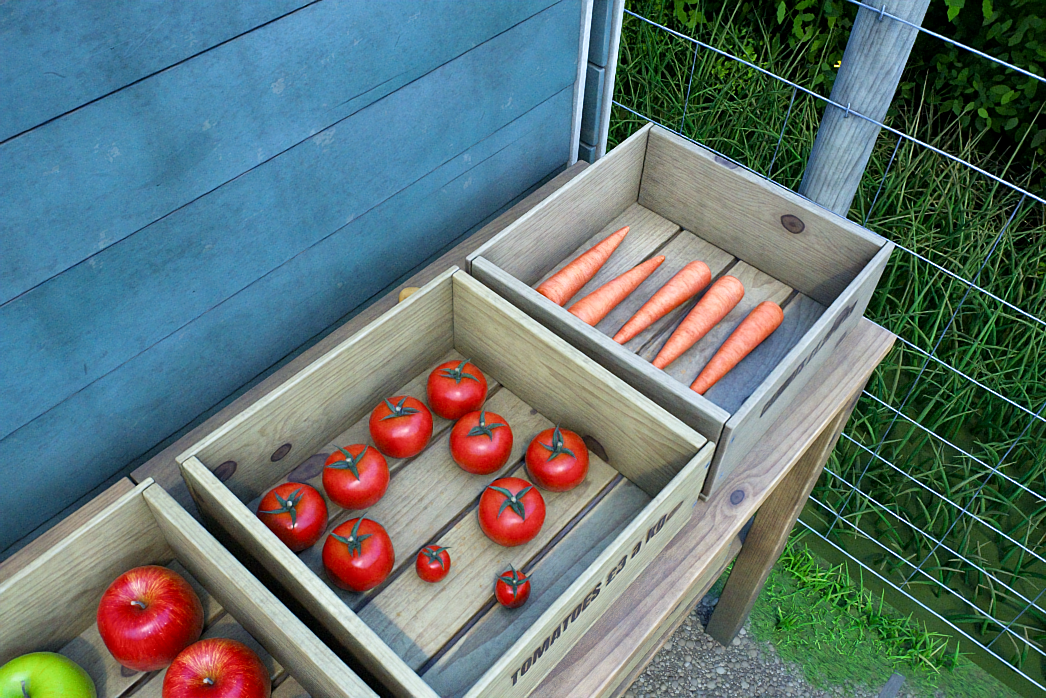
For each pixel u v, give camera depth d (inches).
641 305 39.85
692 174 40.95
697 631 61.94
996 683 60.41
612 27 44.09
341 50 31.67
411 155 37.63
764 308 38.31
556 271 41.02
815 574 64.36
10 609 26.02
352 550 29.47
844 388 37.67
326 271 37.47
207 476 28.10
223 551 26.45
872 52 42.37
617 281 39.36
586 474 33.14
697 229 42.68
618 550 27.29
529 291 33.97
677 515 31.05
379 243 39.20
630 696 58.84
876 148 90.14
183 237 30.72
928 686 60.09
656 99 97.44
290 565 26.25
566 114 45.37
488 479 33.61
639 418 31.05
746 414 30.67
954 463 71.79
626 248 42.23
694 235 43.04
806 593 64.13
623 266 41.42
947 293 72.31
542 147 45.22
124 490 33.06
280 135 31.51
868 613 62.90
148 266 30.22
